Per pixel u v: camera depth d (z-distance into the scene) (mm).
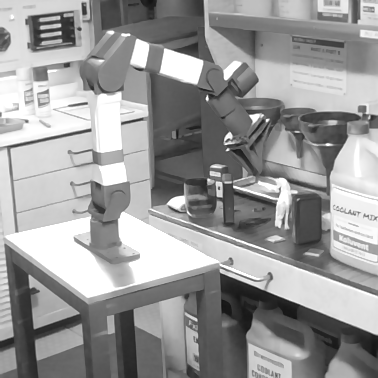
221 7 2440
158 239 2129
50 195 3819
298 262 2036
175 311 2547
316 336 2398
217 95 2106
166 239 2127
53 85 4352
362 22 2095
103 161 2011
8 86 4209
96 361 1877
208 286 1980
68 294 1921
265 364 2281
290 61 2446
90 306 1842
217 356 2034
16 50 4042
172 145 7003
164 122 6538
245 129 2165
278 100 2493
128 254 2017
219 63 2473
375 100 2162
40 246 2118
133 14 8796
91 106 2000
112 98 1980
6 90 4207
